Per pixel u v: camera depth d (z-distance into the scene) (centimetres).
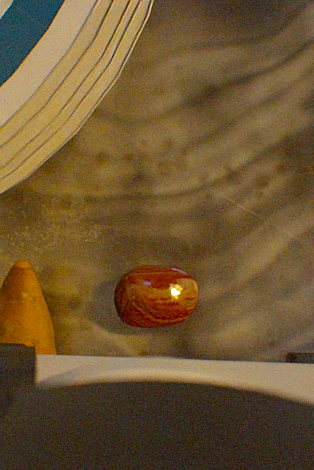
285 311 33.1
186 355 33.7
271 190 33.3
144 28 34.4
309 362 18.7
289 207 33.2
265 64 33.5
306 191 33.1
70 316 34.5
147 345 33.9
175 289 32.2
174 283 32.2
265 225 33.3
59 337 34.6
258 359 33.2
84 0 23.8
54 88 25.4
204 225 33.7
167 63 34.2
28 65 24.1
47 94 25.5
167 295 32.0
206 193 33.7
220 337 33.5
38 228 34.8
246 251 33.4
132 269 33.2
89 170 34.6
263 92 33.5
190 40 34.0
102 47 26.9
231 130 33.6
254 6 33.6
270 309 33.2
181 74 34.0
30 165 30.6
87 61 27.0
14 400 5.2
